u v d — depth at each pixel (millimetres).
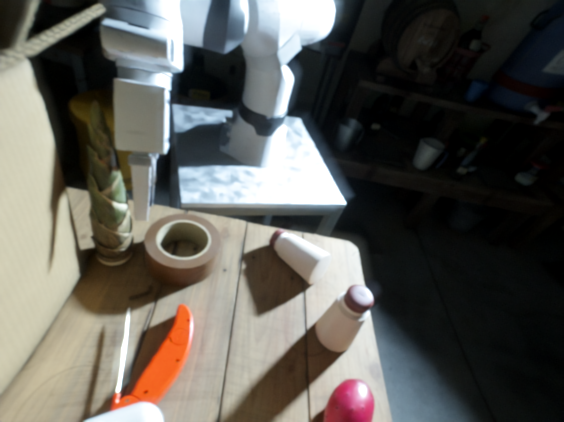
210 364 468
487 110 1935
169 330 487
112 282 519
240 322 521
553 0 2082
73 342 451
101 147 407
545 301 2026
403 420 1350
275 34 673
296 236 616
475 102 1982
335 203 870
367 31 2134
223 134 955
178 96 1841
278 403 455
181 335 460
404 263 1968
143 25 391
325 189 903
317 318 558
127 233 513
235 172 861
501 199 1998
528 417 1510
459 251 2165
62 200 412
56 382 419
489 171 2089
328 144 1923
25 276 374
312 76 2323
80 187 1786
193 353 473
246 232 655
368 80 1850
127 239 515
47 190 376
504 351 1704
